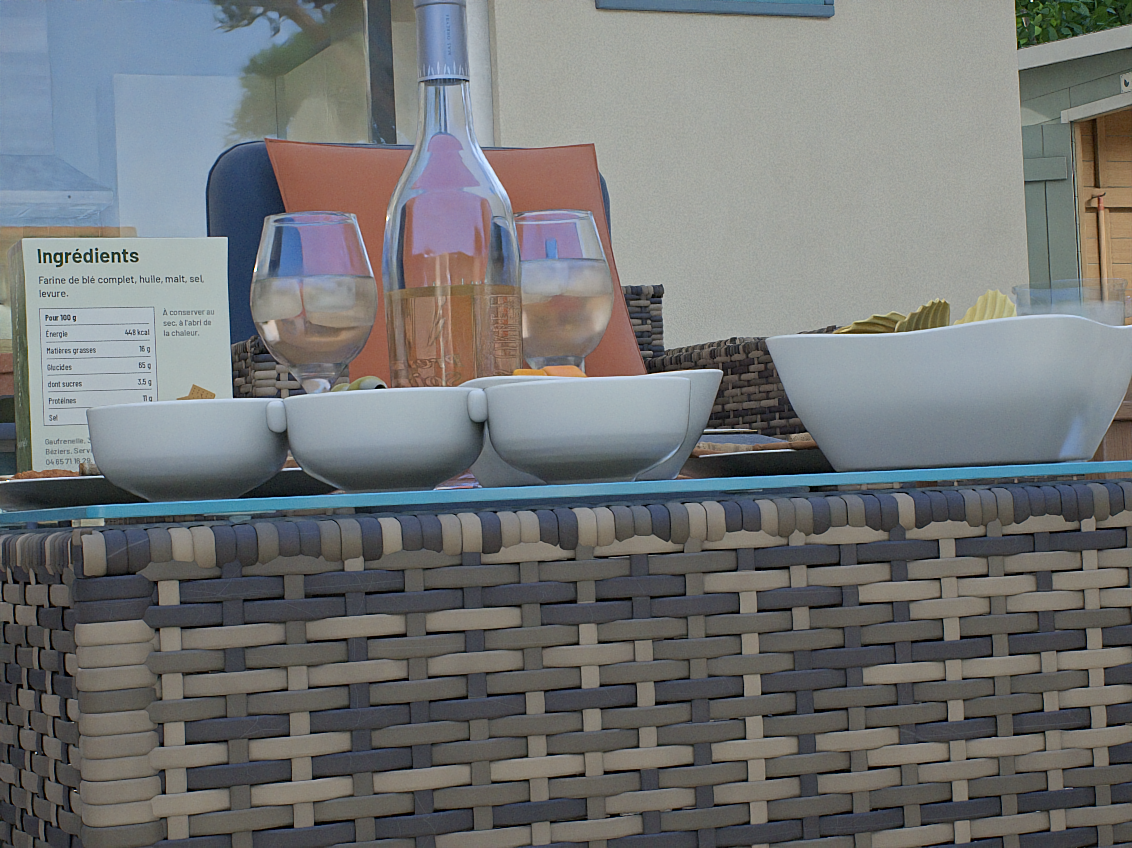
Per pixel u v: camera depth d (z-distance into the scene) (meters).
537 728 0.974
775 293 5.865
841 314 5.931
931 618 1.052
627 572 0.997
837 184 5.945
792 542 1.026
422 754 0.956
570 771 0.981
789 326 5.875
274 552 0.935
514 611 0.976
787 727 1.020
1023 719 1.068
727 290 5.816
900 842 1.039
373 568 0.953
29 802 1.016
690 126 5.800
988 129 6.117
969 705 1.058
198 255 1.501
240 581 0.929
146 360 1.486
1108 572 1.088
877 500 1.043
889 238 5.993
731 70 5.849
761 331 5.845
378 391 1.089
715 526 1.010
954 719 1.054
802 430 2.799
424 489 1.124
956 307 6.056
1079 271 11.125
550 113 5.663
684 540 1.006
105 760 0.907
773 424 2.862
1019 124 6.153
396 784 0.951
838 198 5.944
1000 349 1.164
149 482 1.117
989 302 1.239
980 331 1.165
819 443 1.233
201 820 0.920
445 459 1.106
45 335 1.467
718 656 1.010
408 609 0.955
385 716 0.950
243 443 1.116
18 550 1.015
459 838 0.960
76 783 0.932
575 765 0.983
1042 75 11.345
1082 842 1.076
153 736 0.914
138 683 0.911
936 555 1.056
